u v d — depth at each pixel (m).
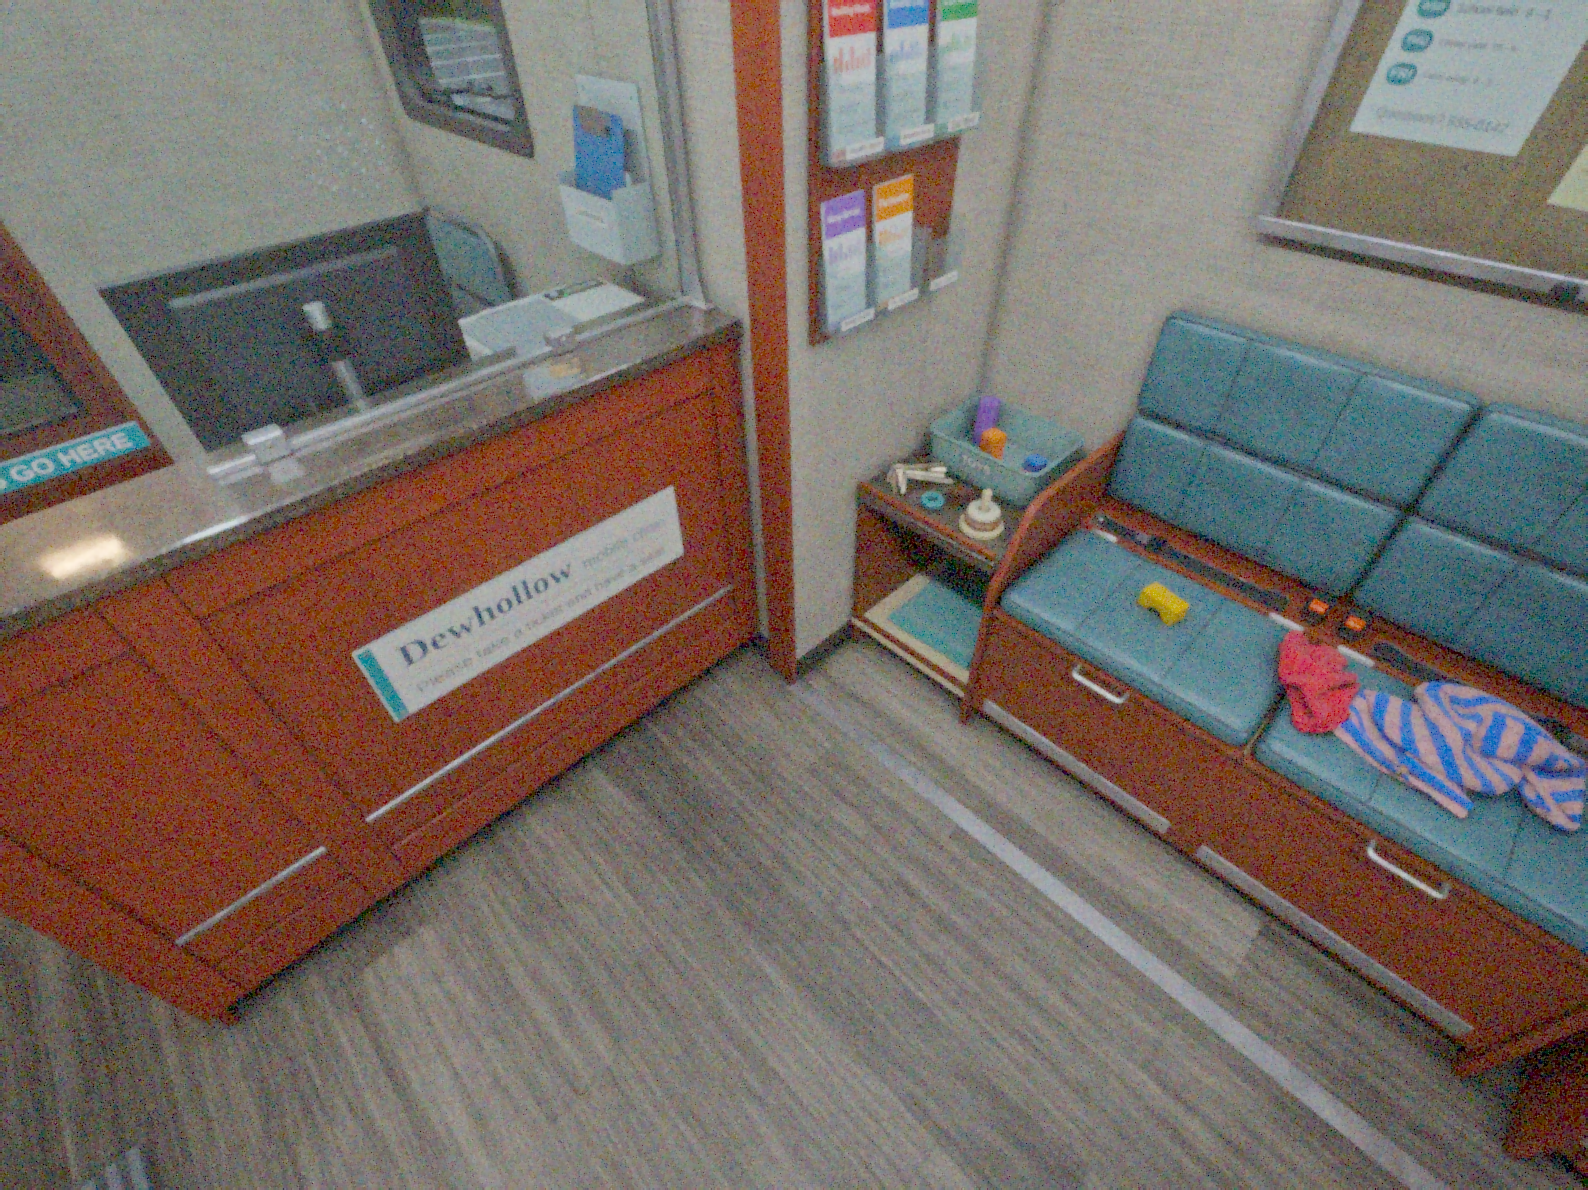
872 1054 1.290
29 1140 1.216
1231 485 1.462
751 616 1.863
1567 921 1.001
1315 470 1.347
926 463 1.735
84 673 0.887
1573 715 1.259
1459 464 1.182
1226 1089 1.245
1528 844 1.081
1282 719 1.250
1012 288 1.659
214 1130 1.223
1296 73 1.131
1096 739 1.510
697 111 1.162
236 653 1.004
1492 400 1.152
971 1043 1.301
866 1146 1.194
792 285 1.217
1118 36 1.275
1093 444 1.704
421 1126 1.223
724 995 1.364
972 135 1.360
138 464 2.064
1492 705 1.208
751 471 1.574
